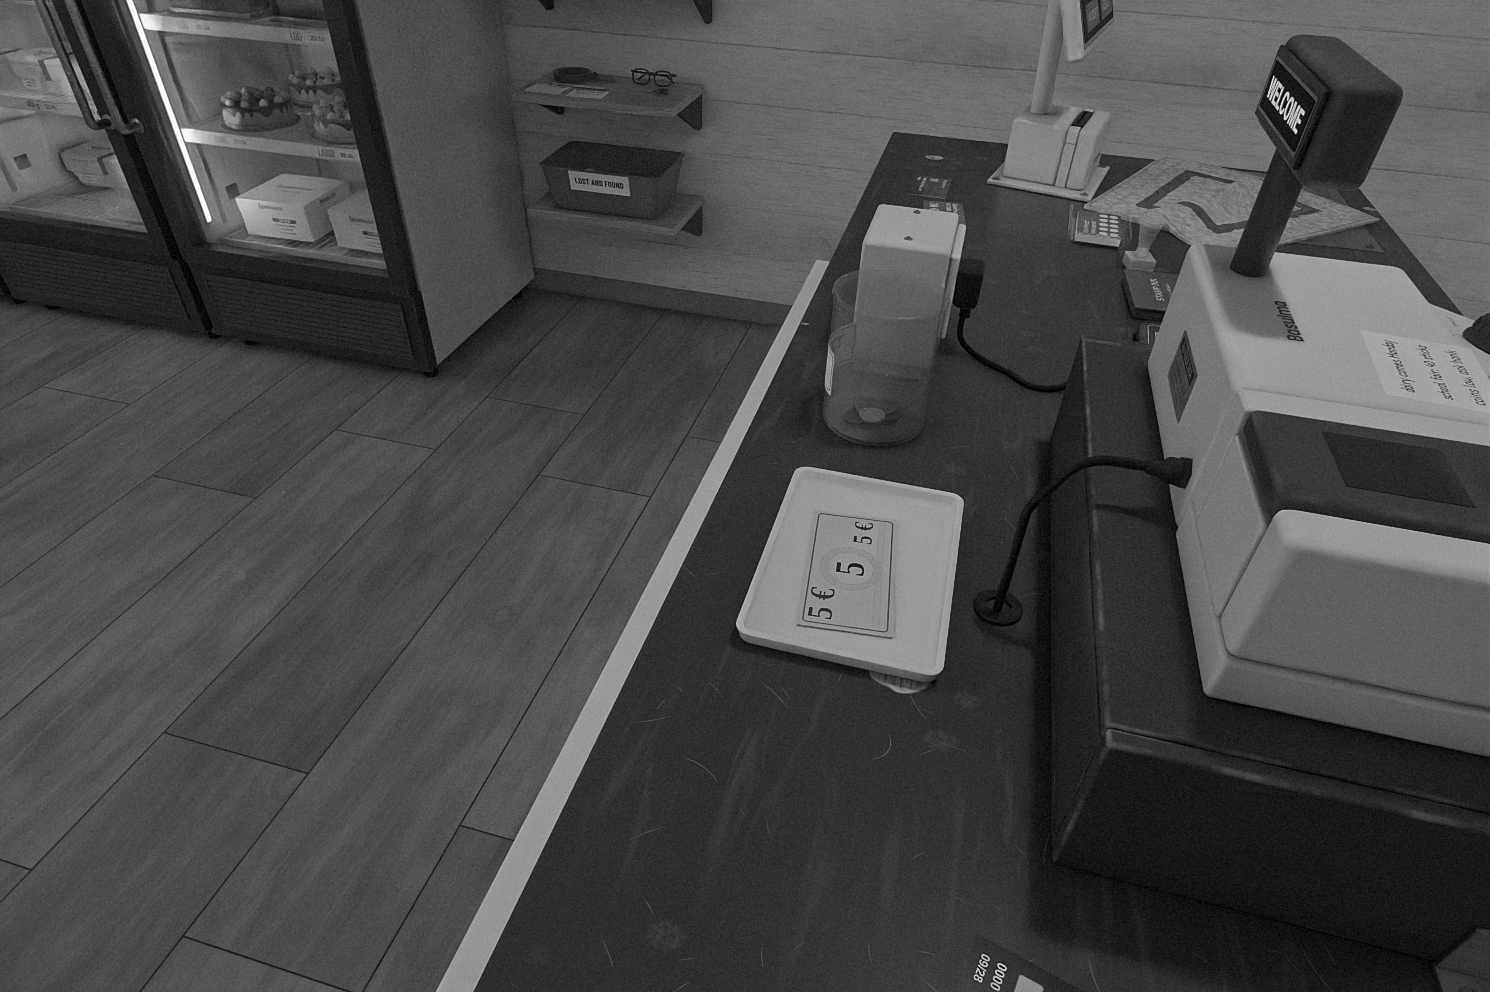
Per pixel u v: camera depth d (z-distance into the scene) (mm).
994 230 1151
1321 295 536
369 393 2493
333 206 2435
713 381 2598
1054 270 1056
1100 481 547
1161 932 433
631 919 431
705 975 411
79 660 1710
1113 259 1087
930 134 2404
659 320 2892
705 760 503
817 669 558
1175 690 418
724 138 2560
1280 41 2073
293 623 1801
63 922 1318
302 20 2110
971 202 1231
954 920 435
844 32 2308
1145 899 446
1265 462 395
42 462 2200
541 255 2963
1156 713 407
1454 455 398
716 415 2455
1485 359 528
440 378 2568
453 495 2143
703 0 2280
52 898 1345
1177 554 495
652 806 479
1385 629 365
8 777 1506
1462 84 2030
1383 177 2182
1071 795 441
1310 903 421
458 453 2279
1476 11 1947
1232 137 2217
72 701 1633
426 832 1448
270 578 1901
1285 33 2061
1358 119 436
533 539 2025
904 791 491
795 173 2567
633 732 517
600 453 2297
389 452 2274
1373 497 372
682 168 2649
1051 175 1266
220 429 2334
